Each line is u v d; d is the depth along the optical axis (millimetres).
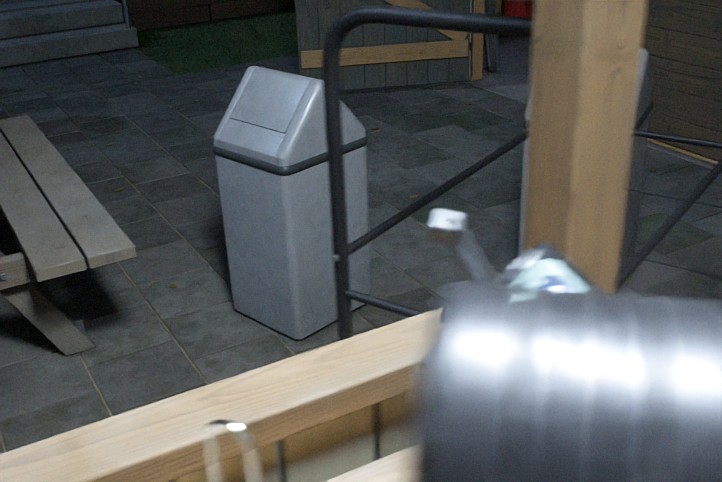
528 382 248
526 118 2859
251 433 908
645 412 239
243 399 937
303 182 2635
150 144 4762
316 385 954
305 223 2693
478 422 246
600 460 238
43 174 3117
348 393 955
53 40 6674
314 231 2734
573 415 242
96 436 890
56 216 2766
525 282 537
